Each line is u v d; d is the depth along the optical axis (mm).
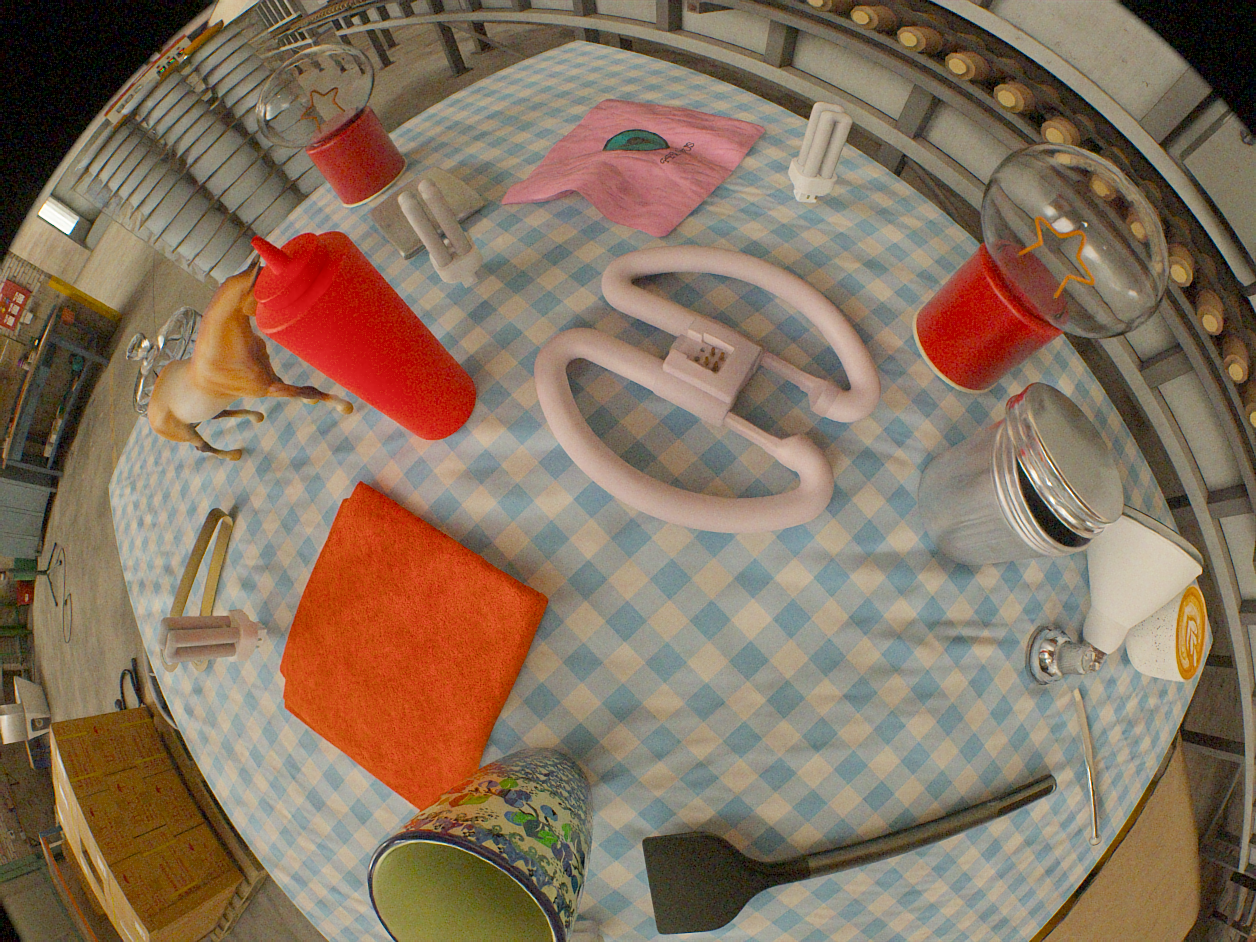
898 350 277
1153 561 183
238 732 267
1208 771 1143
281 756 267
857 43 363
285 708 264
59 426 1009
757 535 272
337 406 262
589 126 280
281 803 265
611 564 272
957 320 225
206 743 267
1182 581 173
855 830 265
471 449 275
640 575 272
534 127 288
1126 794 263
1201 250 252
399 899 139
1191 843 399
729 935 262
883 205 283
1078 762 265
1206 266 204
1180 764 409
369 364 170
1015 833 263
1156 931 389
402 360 186
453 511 273
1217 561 662
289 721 268
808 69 665
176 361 156
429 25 1381
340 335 142
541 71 294
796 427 275
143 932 404
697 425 275
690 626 270
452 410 252
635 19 734
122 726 843
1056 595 270
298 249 107
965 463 216
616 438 275
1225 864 758
